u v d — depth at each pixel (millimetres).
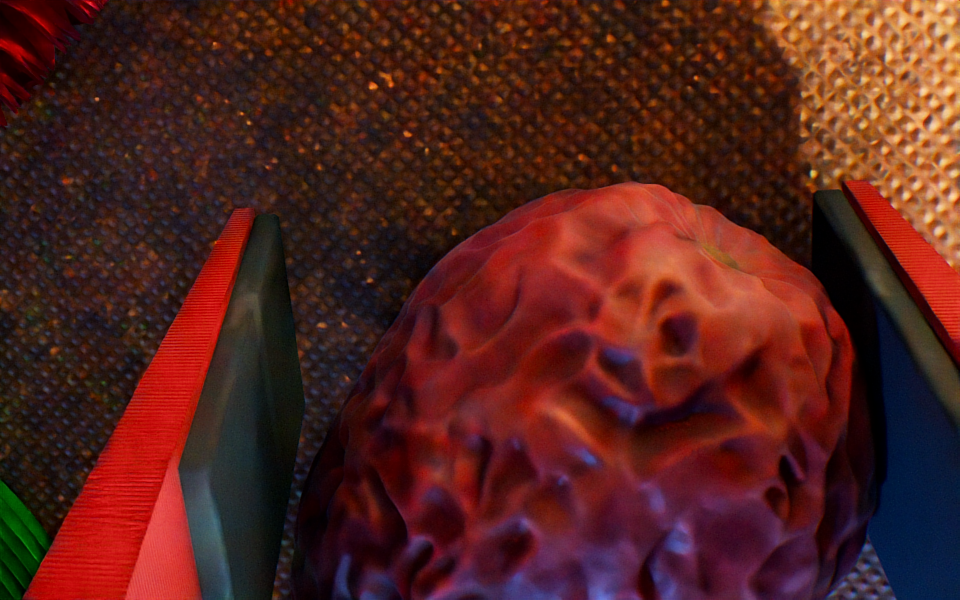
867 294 77
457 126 99
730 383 72
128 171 108
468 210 101
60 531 66
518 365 76
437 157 100
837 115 92
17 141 110
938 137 90
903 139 91
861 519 74
